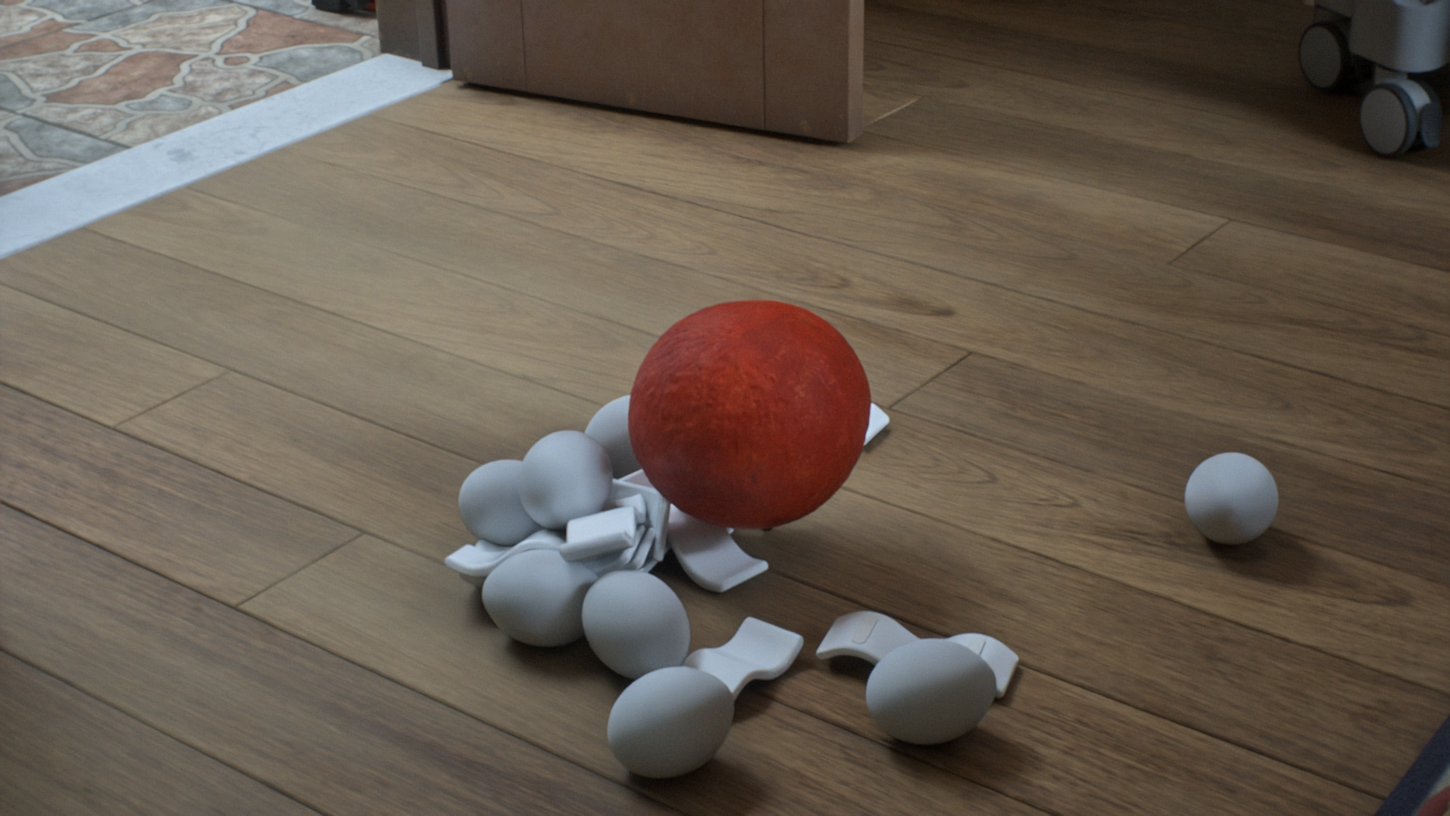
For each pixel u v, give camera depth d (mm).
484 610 1552
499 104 2445
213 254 2099
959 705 1372
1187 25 2640
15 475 1733
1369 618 1524
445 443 1767
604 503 1557
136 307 2000
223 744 1421
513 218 2164
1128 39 2600
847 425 1519
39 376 1883
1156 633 1513
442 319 1966
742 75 2320
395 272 2055
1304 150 2283
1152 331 1921
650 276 2039
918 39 2613
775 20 2275
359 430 1788
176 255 2100
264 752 1413
